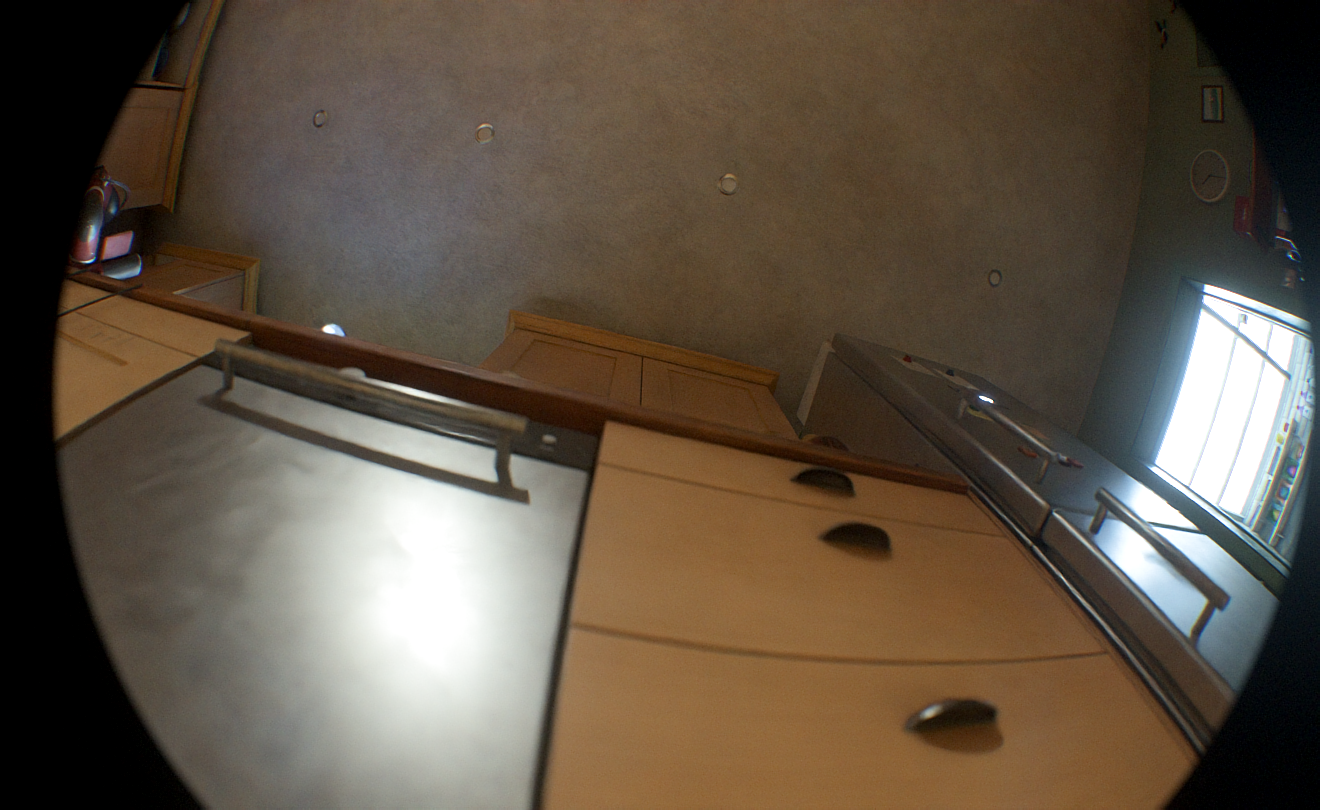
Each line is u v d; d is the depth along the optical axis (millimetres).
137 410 426
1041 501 736
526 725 308
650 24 1997
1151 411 2161
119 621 205
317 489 460
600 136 2138
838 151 2199
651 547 535
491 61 2000
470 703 309
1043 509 726
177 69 1590
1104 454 2418
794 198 2255
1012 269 2383
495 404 799
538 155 2145
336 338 768
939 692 404
